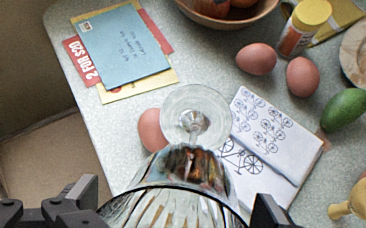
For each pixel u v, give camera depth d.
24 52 0.864
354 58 0.459
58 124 0.909
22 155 0.924
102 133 0.593
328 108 0.445
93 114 0.603
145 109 0.576
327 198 0.458
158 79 0.575
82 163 0.879
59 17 0.658
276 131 0.487
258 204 0.137
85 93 0.614
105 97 0.599
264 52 0.468
